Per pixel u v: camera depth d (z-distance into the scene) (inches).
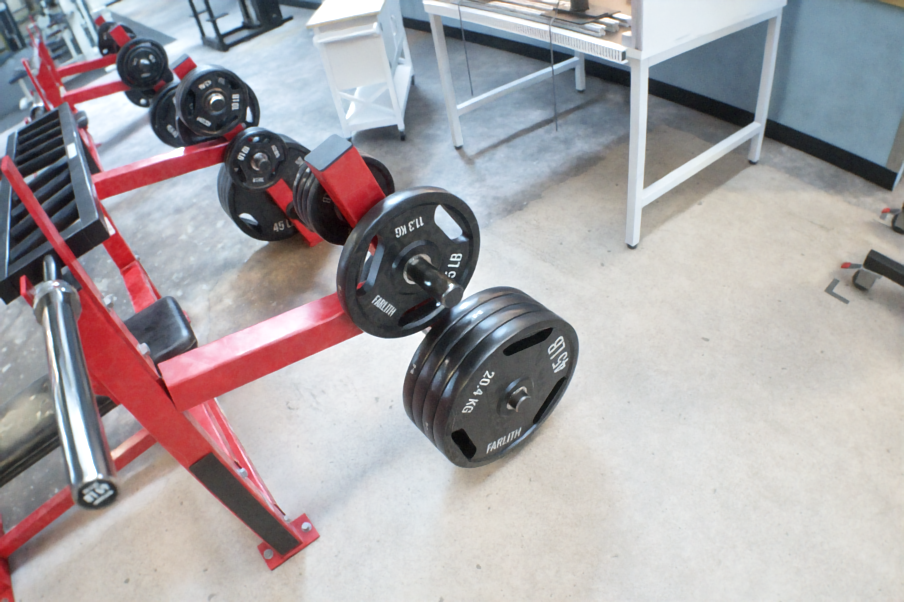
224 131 69.97
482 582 51.12
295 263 91.41
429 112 124.15
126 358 33.15
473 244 46.27
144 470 65.87
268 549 55.99
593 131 107.45
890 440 52.52
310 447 65.31
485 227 90.07
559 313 74.48
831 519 48.34
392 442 64.25
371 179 38.91
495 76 134.02
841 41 75.46
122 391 34.03
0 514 62.61
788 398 59.24
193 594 53.28
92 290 30.09
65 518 61.68
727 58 95.84
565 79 127.31
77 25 247.84
